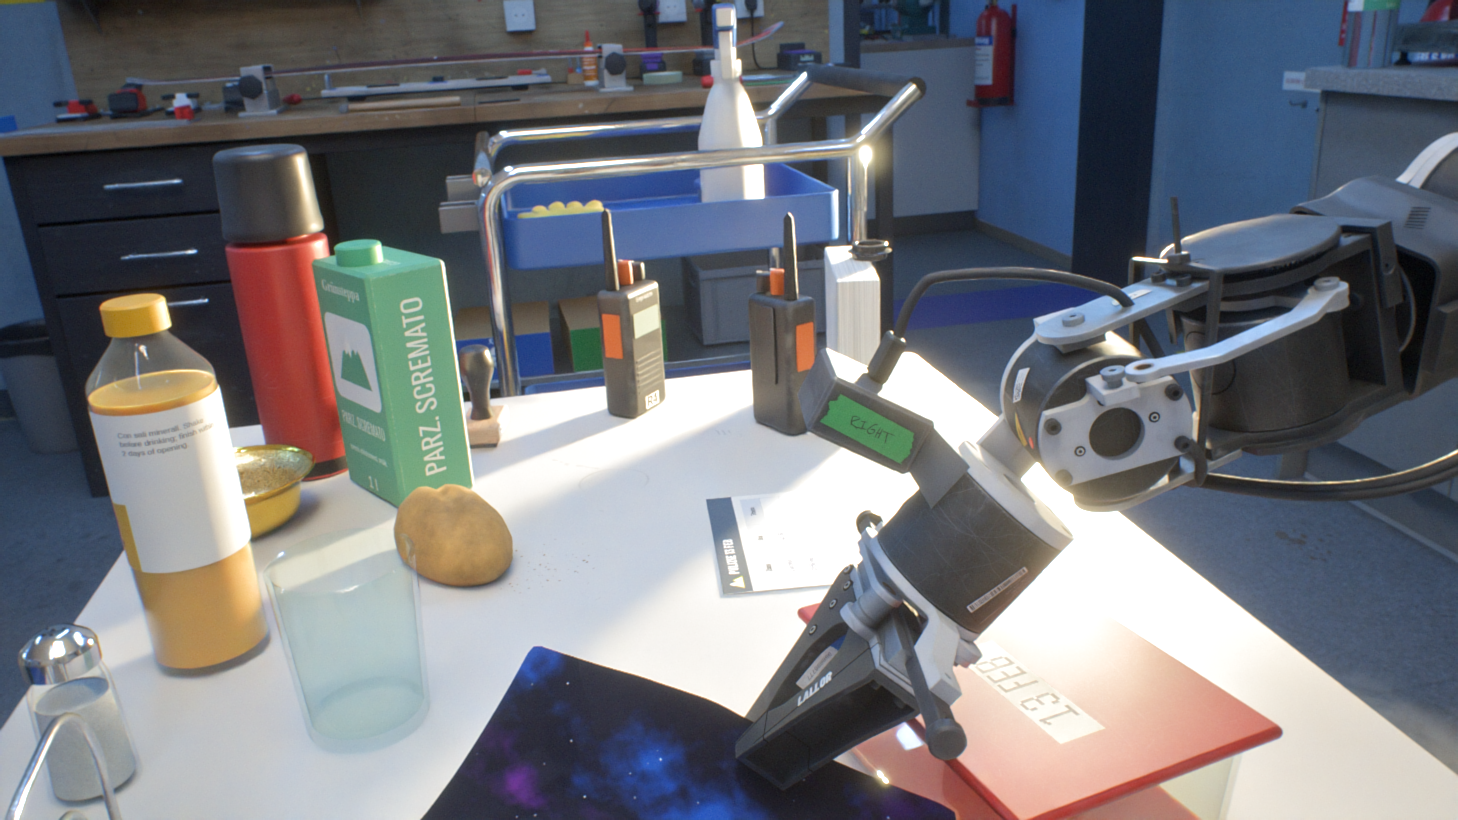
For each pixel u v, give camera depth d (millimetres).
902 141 5318
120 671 662
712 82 2832
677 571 743
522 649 661
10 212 3324
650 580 733
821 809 469
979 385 3331
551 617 694
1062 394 400
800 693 447
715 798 465
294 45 3242
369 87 3133
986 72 4896
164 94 3216
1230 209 3584
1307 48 3164
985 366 3498
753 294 959
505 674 637
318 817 529
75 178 2606
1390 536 2305
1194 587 687
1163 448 403
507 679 632
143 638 697
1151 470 410
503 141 1610
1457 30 2049
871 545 442
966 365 3517
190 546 623
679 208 1279
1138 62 3815
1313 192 2376
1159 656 497
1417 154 2094
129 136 2573
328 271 837
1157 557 726
